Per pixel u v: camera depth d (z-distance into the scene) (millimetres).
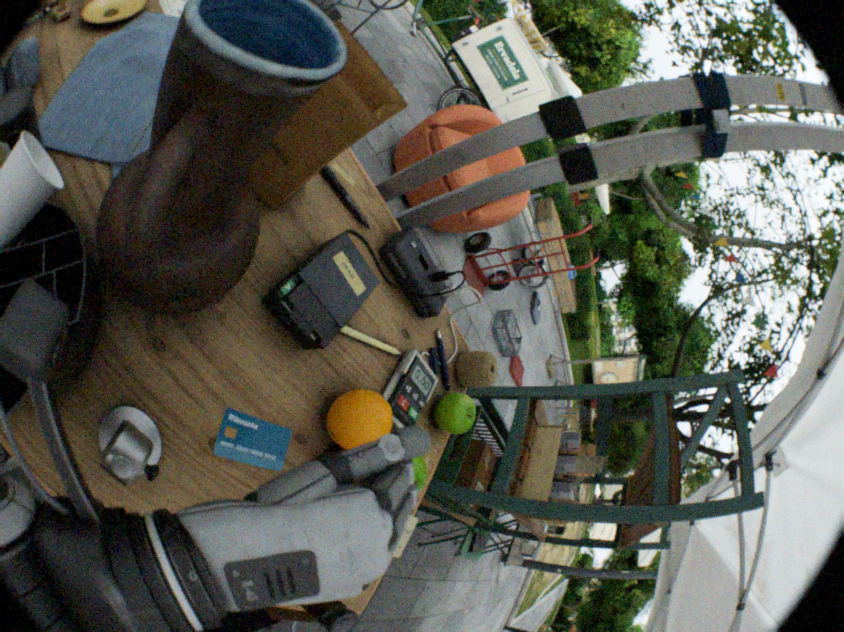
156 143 67
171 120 56
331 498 106
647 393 473
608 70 9468
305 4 55
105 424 129
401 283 460
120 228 107
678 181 10447
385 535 107
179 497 171
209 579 52
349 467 127
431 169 416
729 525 554
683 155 226
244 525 76
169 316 200
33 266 73
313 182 348
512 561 1243
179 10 126
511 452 578
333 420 291
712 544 662
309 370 320
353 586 92
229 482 217
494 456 970
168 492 163
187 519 68
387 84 200
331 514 98
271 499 95
